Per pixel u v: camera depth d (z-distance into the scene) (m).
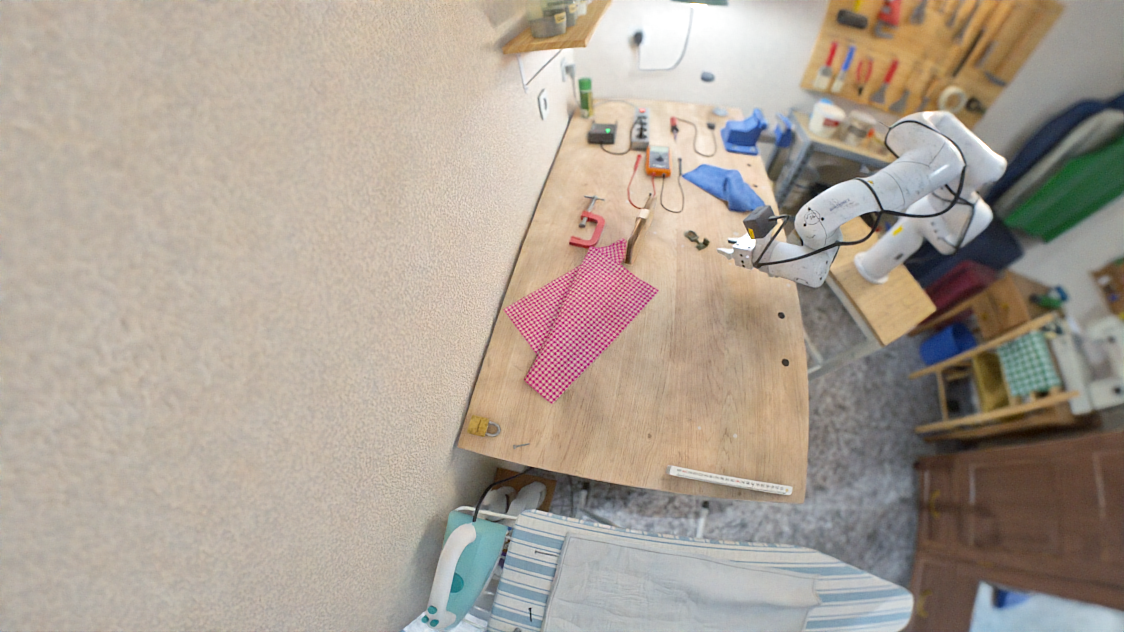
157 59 0.075
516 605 0.448
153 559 0.104
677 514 1.152
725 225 0.712
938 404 1.030
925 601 0.542
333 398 0.299
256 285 0.200
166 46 0.076
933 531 0.676
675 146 0.882
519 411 0.595
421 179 0.377
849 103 0.755
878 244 0.614
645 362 0.597
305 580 0.244
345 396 0.316
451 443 0.593
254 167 0.171
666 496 1.196
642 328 0.629
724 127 0.910
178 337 0.143
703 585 0.401
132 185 0.094
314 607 0.248
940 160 0.242
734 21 0.670
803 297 1.469
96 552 0.069
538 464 0.545
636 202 0.787
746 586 0.385
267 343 0.217
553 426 0.572
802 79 0.752
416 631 1.041
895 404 1.110
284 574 0.219
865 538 0.887
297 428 0.253
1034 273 0.576
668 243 0.712
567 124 1.059
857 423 1.131
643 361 0.599
